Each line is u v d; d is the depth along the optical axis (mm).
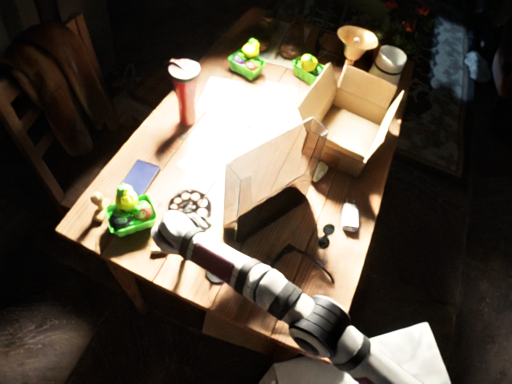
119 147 1418
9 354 1327
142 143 1065
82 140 1184
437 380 828
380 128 1082
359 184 1064
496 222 1980
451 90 2610
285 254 916
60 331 1417
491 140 2370
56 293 1505
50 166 1875
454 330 1602
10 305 1442
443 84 2639
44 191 1785
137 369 1378
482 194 2087
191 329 1500
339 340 484
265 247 921
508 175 2203
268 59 1343
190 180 1010
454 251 1844
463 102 2547
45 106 1017
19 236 1629
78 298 1508
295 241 939
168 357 1422
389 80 1162
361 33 1156
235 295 843
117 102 1942
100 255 864
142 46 2525
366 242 958
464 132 2360
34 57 914
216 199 985
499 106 2267
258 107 1196
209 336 1493
